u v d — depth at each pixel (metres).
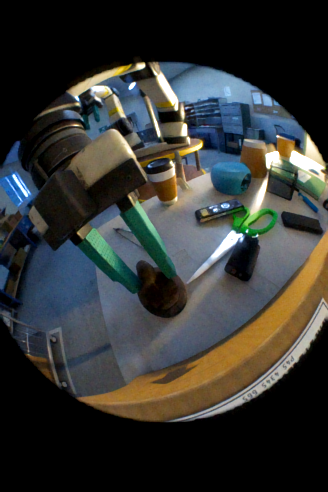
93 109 0.302
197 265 0.198
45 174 0.056
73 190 0.062
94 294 1.183
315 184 0.211
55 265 1.698
